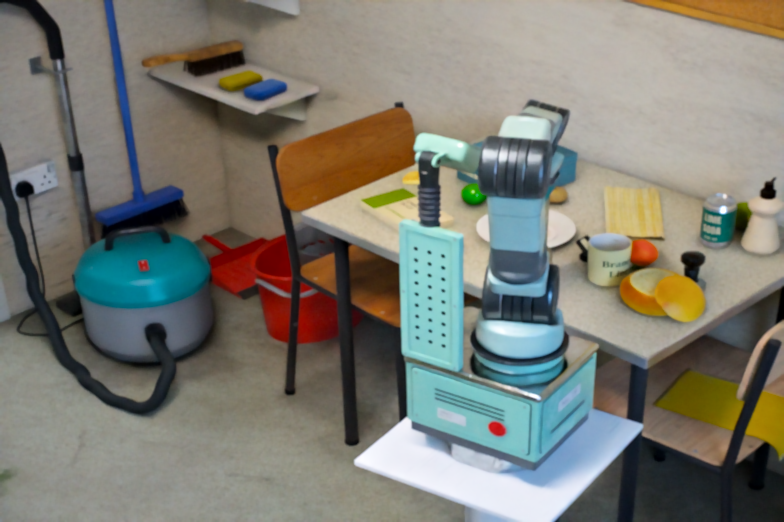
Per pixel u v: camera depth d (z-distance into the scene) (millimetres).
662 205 3167
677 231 3059
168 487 3431
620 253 2811
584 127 3356
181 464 3509
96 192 4166
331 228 3124
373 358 3906
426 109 3705
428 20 3553
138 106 4140
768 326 3244
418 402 2541
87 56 3945
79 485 3445
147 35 4056
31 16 3770
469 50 3502
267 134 4234
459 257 2310
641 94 3194
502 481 2540
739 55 2968
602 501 3351
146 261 3710
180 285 3726
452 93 3611
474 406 2469
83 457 3542
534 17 3309
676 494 3368
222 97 3910
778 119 2973
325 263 3526
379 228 3100
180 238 3856
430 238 2323
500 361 2421
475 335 2495
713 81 3043
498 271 2293
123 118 4039
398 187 3273
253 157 4337
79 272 3767
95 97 4022
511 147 2084
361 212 3168
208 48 4050
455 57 3546
